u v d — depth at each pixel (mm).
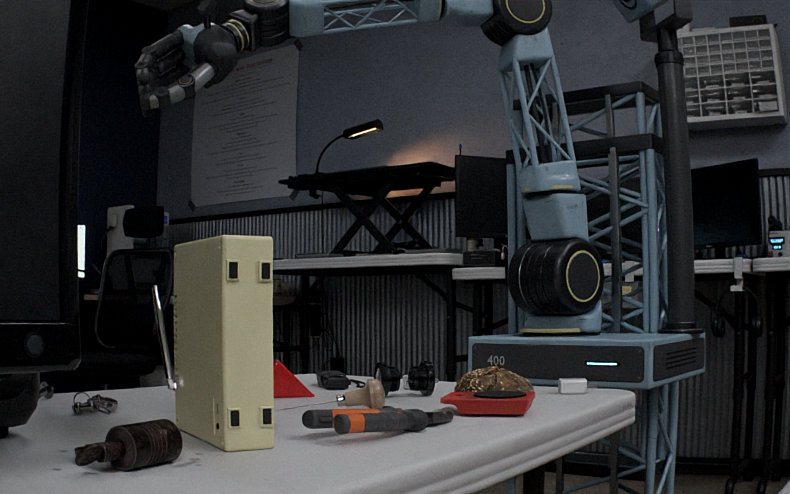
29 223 498
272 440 693
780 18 2976
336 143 4315
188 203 4985
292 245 4432
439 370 3863
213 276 695
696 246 2938
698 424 3130
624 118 3399
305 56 4478
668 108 1395
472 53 3854
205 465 611
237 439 675
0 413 634
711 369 3108
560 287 1349
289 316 4215
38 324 495
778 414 2770
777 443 2763
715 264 2536
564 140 3563
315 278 4331
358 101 4243
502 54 1444
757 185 2661
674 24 1381
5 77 486
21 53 497
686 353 1326
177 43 1205
